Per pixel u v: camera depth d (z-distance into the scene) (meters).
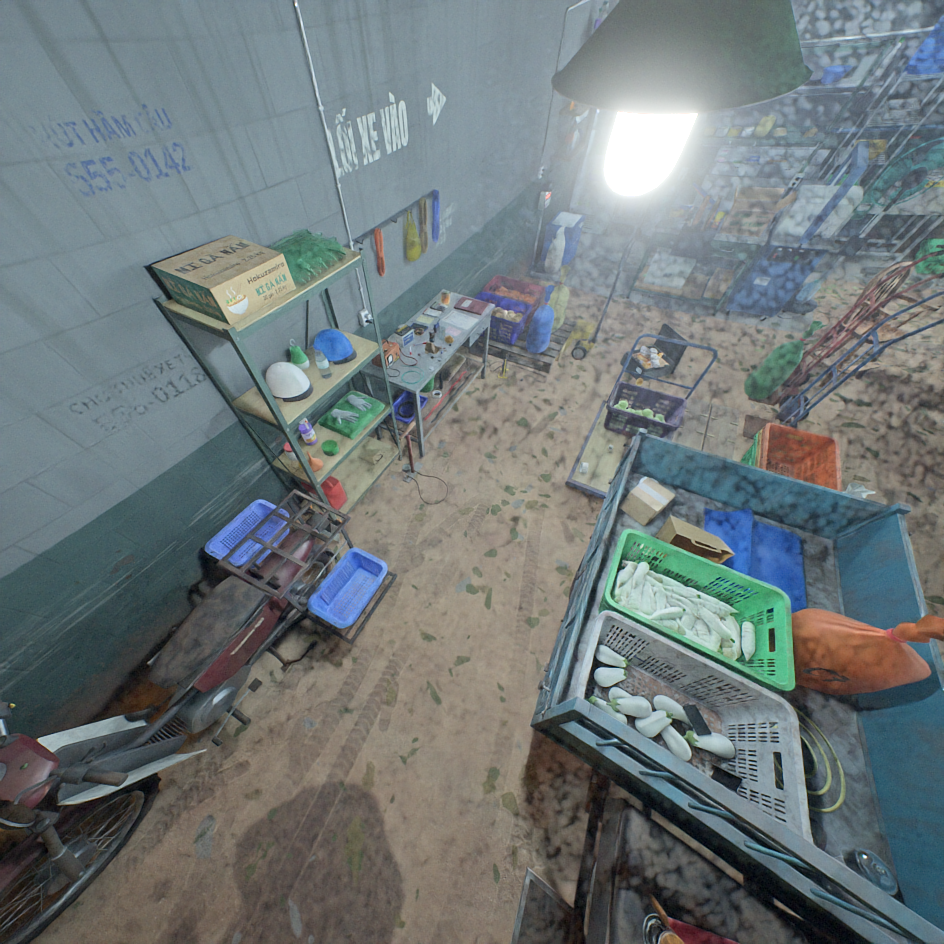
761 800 1.460
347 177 2.329
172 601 2.399
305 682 2.408
